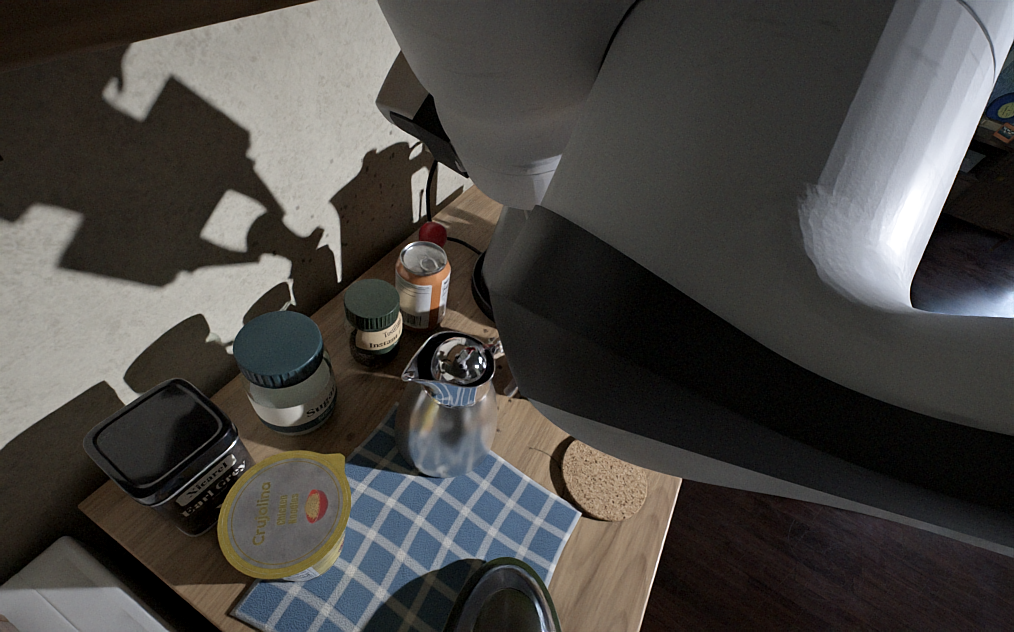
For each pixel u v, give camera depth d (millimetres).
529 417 540
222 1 146
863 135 84
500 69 128
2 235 279
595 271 92
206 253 418
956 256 2699
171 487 332
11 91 251
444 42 123
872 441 67
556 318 94
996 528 61
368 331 487
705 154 89
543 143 178
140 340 402
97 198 315
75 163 294
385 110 243
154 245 369
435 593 407
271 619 375
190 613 493
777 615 1249
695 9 98
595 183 102
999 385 60
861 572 1367
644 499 492
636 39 110
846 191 84
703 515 1397
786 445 74
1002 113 2574
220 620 370
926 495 64
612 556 455
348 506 342
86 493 434
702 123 90
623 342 86
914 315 73
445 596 407
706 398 79
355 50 453
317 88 435
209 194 390
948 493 61
